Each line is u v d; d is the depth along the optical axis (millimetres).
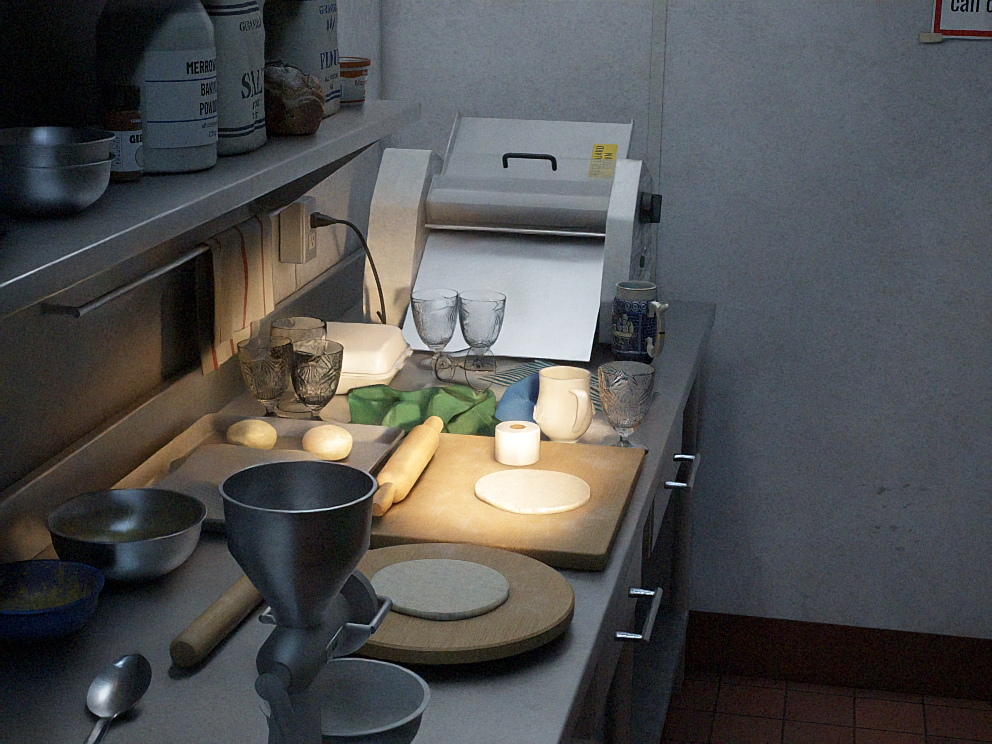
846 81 3547
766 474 3801
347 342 2942
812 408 3741
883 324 3662
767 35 3556
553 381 2625
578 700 1844
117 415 2437
